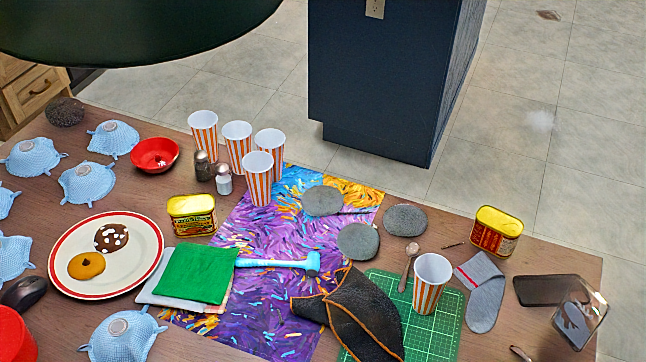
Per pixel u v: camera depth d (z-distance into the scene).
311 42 2.324
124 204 1.348
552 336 1.127
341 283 1.182
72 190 1.341
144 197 1.365
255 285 1.194
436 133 2.451
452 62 2.239
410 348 1.098
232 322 1.131
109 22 0.521
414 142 2.469
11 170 1.416
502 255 1.251
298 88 2.957
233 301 1.165
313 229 1.306
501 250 1.242
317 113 2.572
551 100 2.936
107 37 0.525
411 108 2.354
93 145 1.462
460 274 1.225
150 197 1.366
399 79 2.281
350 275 1.188
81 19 0.518
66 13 0.517
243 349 1.090
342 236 1.262
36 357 1.063
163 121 2.740
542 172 2.552
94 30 0.521
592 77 3.094
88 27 0.521
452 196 2.432
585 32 3.431
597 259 1.266
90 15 0.517
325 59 2.354
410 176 2.513
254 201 1.338
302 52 3.199
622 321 2.017
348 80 2.381
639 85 3.051
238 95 2.902
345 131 2.580
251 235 1.289
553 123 2.802
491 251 1.262
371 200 1.375
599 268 1.248
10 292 1.123
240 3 0.574
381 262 1.245
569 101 2.934
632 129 2.784
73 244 1.241
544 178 2.525
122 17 0.522
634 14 3.604
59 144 1.491
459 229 1.318
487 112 2.852
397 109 2.385
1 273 1.183
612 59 3.226
